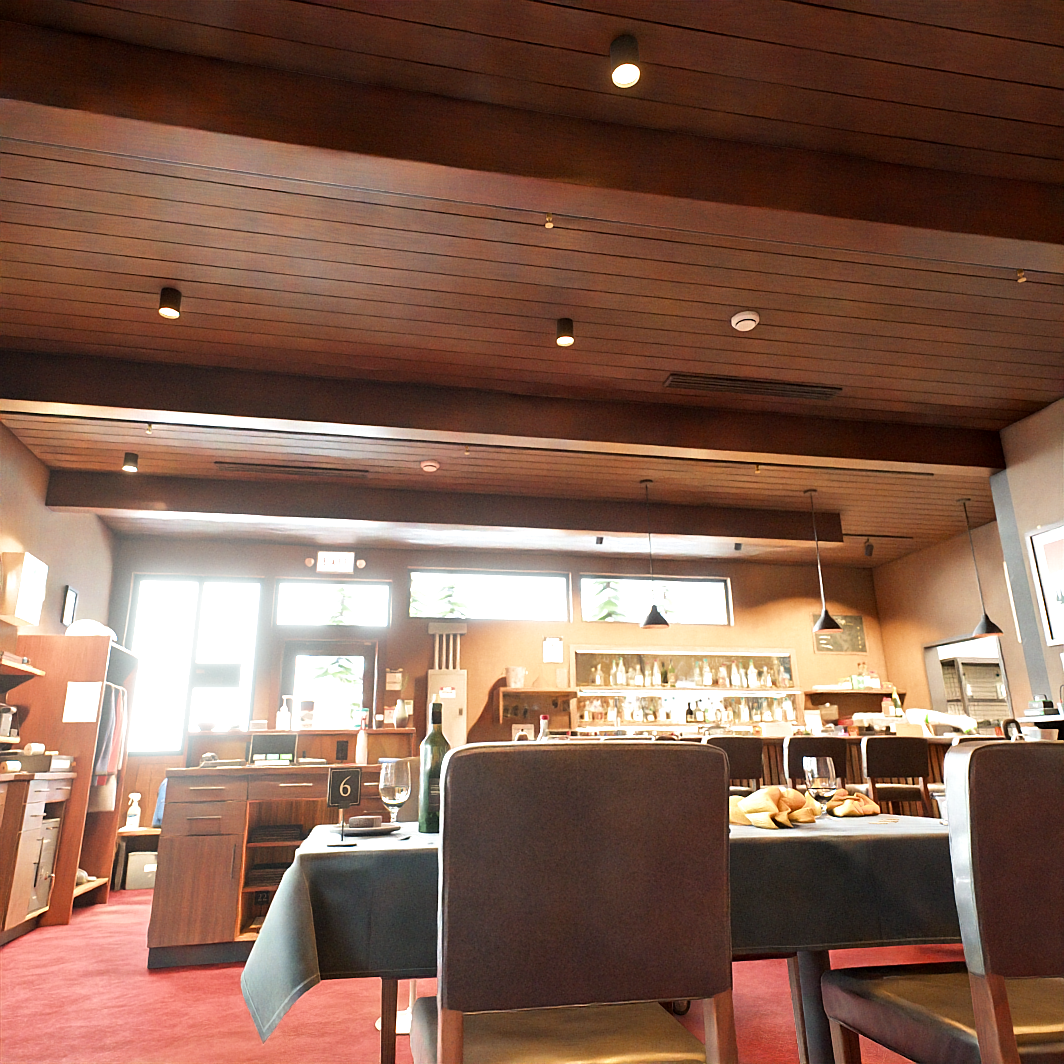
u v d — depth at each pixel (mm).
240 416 4475
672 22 2472
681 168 2841
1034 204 3144
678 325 4143
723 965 1229
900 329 4227
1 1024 3148
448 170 2658
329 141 2572
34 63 2434
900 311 4059
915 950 4079
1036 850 1367
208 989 3531
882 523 7648
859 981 1648
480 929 1168
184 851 4051
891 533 7988
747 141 2939
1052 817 1379
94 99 2442
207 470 6046
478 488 6518
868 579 9340
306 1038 2857
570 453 5585
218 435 5420
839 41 2551
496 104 2753
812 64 2630
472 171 2664
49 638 5603
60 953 4346
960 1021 1399
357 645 8103
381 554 8239
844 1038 1682
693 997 1213
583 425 4901
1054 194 3181
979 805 1359
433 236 3424
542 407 4878
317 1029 2951
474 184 2722
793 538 7135
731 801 2017
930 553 8446
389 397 4689
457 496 6595
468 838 1181
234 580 7935
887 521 7587
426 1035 1370
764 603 8980
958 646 9332
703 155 2878
